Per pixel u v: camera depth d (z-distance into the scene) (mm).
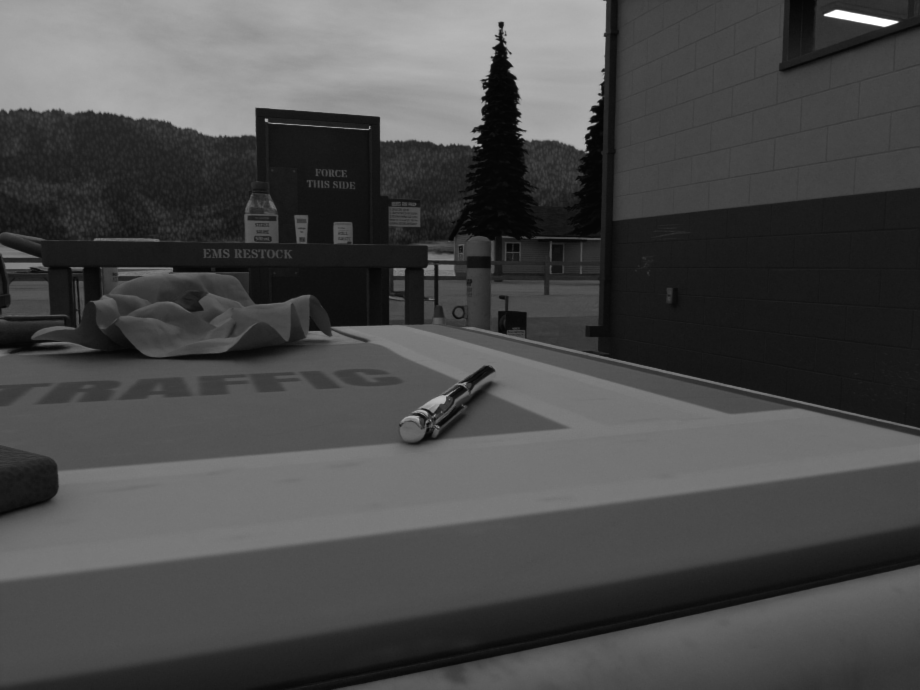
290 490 182
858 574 137
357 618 115
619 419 270
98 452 217
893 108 3605
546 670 108
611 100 6044
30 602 119
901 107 3562
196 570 133
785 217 4323
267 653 105
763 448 227
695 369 5185
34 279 17006
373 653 105
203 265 1526
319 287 6296
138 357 446
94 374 375
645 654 113
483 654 109
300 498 176
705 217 5022
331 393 323
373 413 279
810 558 140
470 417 272
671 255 5408
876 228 3728
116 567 134
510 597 123
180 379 360
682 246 5278
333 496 177
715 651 116
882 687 125
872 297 3767
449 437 240
